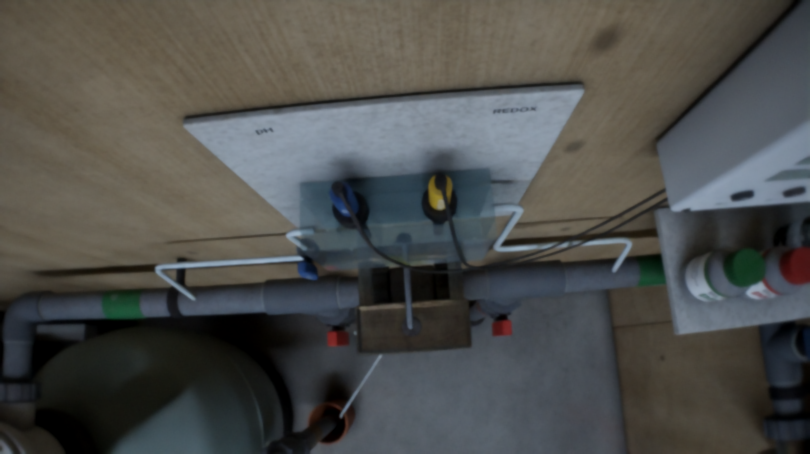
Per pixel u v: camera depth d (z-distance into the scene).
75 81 0.262
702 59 0.278
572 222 0.693
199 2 0.211
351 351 1.652
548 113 0.328
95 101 0.286
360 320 0.653
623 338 1.507
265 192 0.458
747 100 0.269
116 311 0.747
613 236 0.817
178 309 0.741
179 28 0.228
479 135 0.359
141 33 0.228
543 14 0.236
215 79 0.276
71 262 0.774
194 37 0.236
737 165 0.286
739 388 0.887
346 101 0.309
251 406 1.140
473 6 0.228
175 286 0.682
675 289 0.598
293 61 0.265
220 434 0.982
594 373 1.573
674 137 0.364
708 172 0.320
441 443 1.552
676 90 0.317
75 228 0.569
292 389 1.631
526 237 0.778
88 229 0.577
